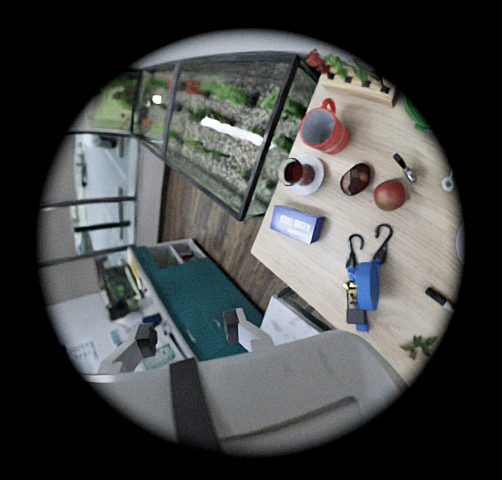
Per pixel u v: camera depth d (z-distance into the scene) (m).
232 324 0.127
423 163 0.315
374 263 0.392
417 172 0.327
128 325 1.727
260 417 0.066
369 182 0.394
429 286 0.343
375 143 0.369
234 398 0.073
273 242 0.608
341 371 0.083
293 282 0.583
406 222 0.358
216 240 2.345
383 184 0.335
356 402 0.070
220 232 2.260
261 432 0.062
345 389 0.075
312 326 0.544
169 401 0.070
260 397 0.074
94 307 1.913
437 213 0.315
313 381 0.080
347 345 0.097
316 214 0.485
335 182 0.445
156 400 0.070
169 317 1.520
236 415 0.067
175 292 1.778
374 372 0.078
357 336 0.102
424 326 0.355
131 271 2.038
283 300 0.623
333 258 0.483
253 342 0.111
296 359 0.091
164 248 2.385
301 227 0.476
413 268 0.361
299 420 0.066
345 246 0.457
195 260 2.246
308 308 1.143
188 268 2.099
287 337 0.612
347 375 0.081
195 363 0.088
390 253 0.389
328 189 0.460
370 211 0.404
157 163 2.688
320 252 0.505
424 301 0.352
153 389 0.074
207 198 2.317
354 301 0.432
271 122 0.433
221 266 2.372
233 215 0.584
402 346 0.392
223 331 1.606
